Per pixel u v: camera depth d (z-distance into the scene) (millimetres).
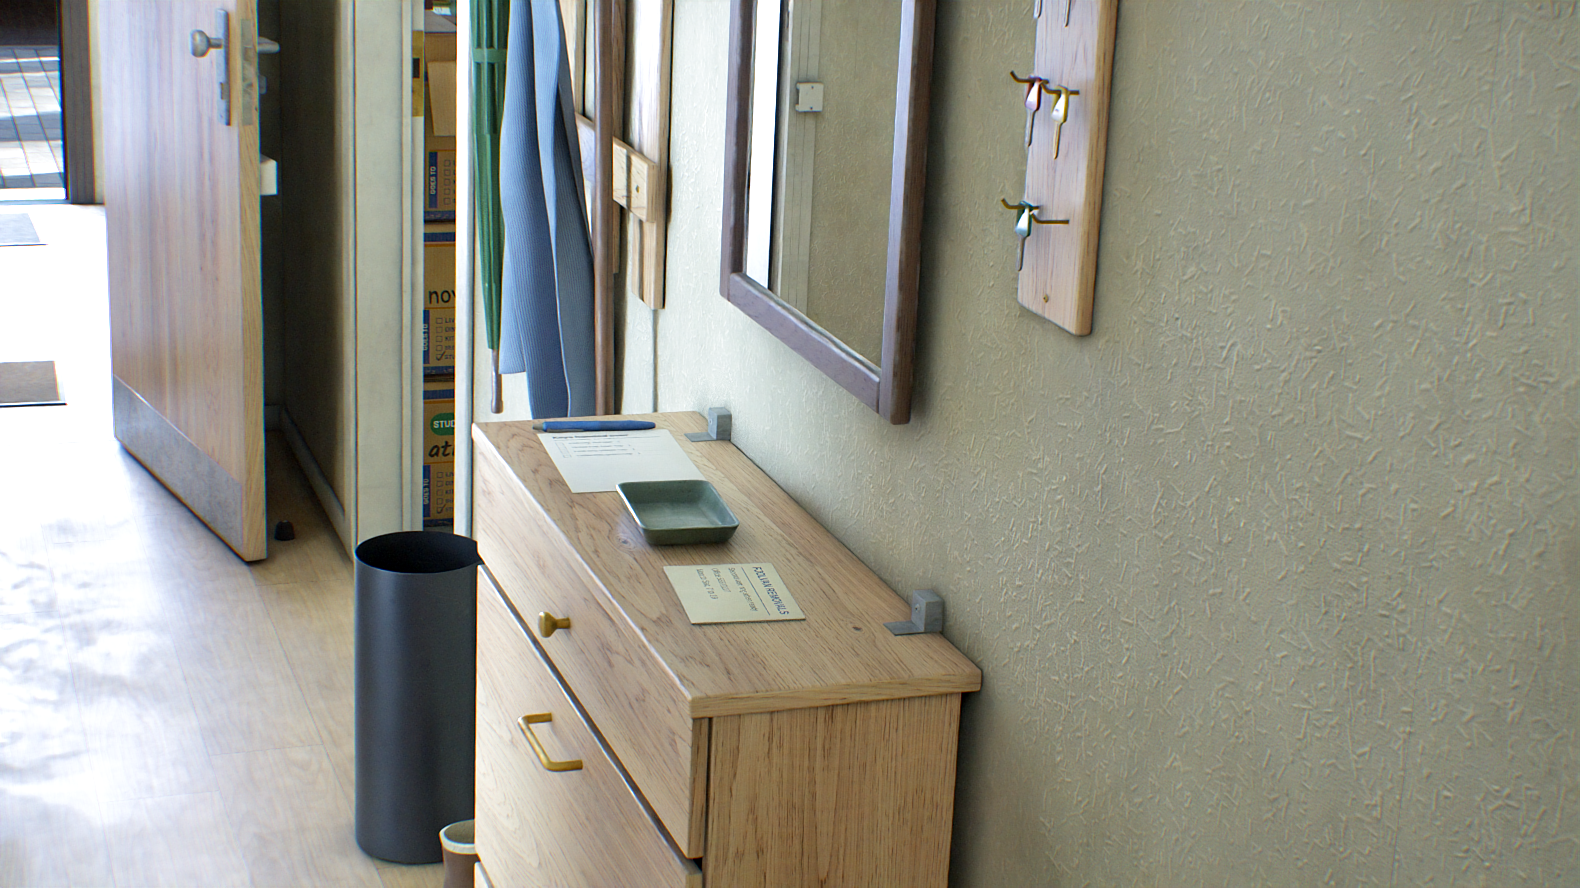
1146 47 1795
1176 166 1763
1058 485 1974
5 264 7478
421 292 4992
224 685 4466
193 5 4953
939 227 2169
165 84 5172
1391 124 1507
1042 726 2028
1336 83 1562
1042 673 2022
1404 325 1507
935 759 2151
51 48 11634
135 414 5643
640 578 2311
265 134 5780
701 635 2179
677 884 2127
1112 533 1889
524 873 2677
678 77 2859
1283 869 1678
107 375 6368
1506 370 1413
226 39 4784
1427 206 1477
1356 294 1554
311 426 5607
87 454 5727
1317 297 1597
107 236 5684
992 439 2089
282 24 5673
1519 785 1424
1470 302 1442
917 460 2247
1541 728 1402
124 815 3944
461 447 4031
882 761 2133
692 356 2870
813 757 2108
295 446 5775
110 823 3914
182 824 3923
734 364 2726
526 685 2617
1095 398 1903
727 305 2737
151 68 5245
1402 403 1513
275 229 5852
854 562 2381
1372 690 1563
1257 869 1711
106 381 6315
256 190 4856
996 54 2037
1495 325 1421
